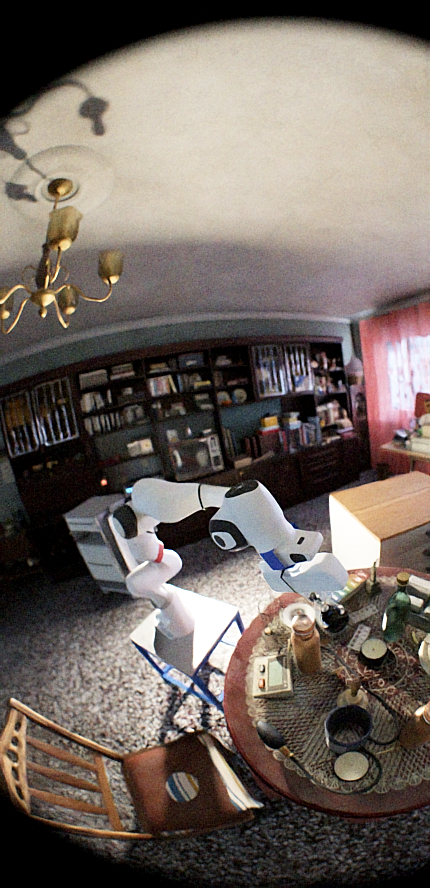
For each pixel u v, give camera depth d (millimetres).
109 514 1675
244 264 1630
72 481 1996
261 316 2989
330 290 2415
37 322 1331
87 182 402
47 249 436
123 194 580
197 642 852
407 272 1882
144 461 2619
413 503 1329
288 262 1691
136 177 509
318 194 867
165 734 699
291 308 2961
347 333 3761
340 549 1630
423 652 370
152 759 366
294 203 943
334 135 443
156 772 318
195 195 755
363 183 754
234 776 372
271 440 3103
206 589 1902
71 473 1982
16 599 1466
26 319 1186
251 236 1246
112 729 639
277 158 588
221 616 999
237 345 2666
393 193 802
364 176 698
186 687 882
